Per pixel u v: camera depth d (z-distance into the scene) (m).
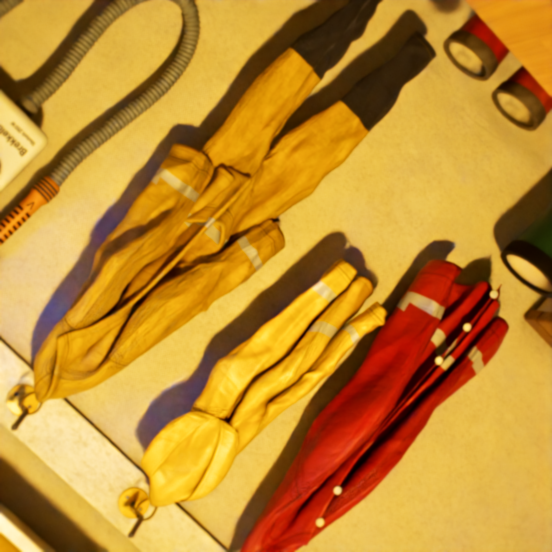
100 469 2.289
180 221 2.185
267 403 2.262
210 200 2.225
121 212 2.306
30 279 2.268
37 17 2.259
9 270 2.258
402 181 2.441
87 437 2.282
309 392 2.405
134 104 2.257
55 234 2.277
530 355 2.519
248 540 2.279
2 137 2.126
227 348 2.363
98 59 2.289
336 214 2.410
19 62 2.253
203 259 2.226
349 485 2.274
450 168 2.466
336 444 2.258
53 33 2.267
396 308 2.369
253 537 2.275
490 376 2.498
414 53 2.312
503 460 2.510
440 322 2.350
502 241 2.497
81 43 2.200
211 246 2.232
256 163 2.259
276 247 2.276
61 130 2.275
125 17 2.299
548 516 2.538
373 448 2.327
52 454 2.267
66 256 2.283
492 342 2.362
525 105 2.102
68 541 2.297
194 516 2.355
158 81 2.269
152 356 2.327
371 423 2.252
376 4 2.313
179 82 2.327
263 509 2.388
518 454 2.518
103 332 2.171
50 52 2.267
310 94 2.391
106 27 2.214
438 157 2.459
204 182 2.216
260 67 2.365
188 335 2.343
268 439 2.387
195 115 2.336
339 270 2.268
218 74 2.345
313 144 2.285
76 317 2.149
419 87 2.445
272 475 2.391
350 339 2.269
